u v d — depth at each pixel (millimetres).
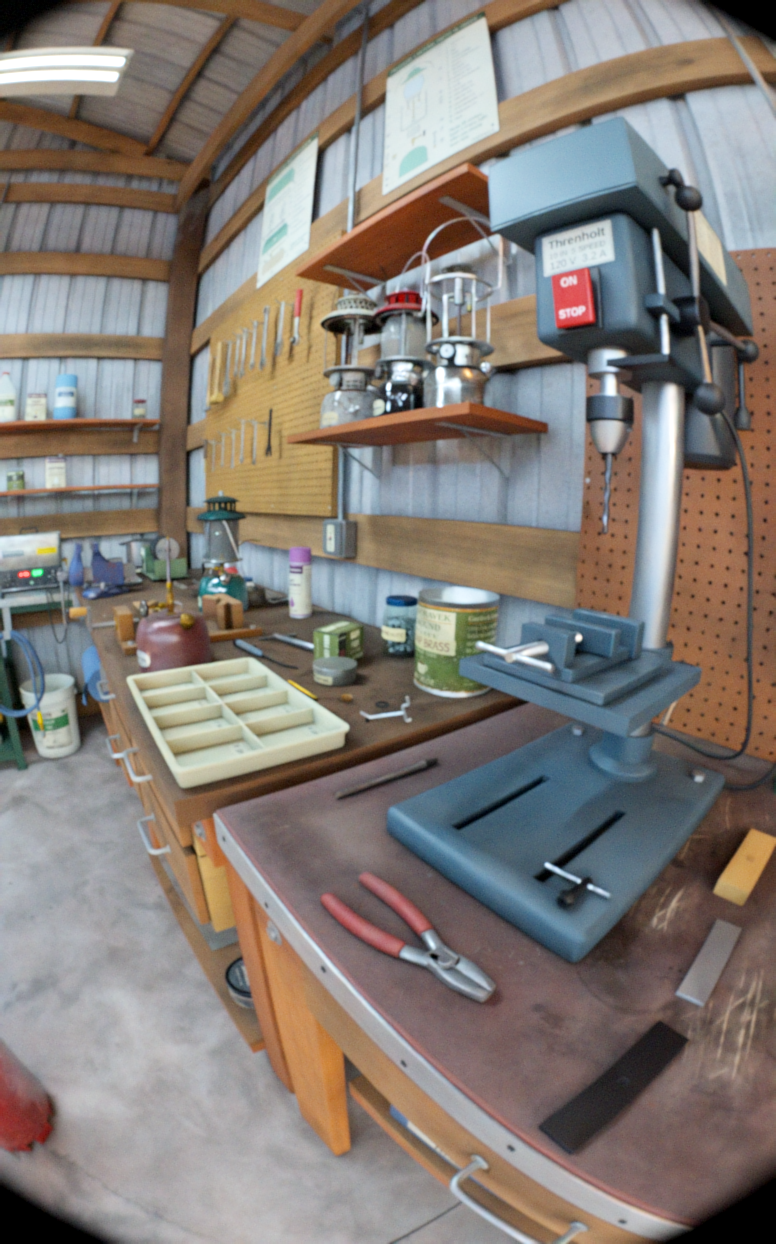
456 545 1094
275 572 1928
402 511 1284
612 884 352
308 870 425
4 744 1998
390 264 1047
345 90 1218
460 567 1092
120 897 1363
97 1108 614
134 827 1751
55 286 2080
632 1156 138
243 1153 599
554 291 343
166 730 697
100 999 948
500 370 968
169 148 2101
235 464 2012
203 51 1236
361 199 1190
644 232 309
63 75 714
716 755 597
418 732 756
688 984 262
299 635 1257
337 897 377
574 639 370
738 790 517
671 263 345
